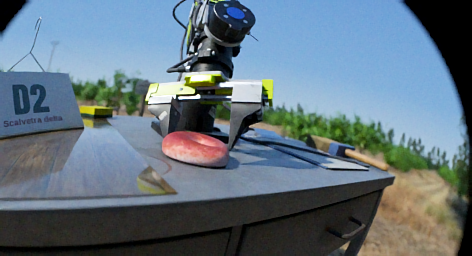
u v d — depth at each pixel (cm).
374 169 56.3
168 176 21.2
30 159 17.8
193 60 31.2
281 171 30.9
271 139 64.6
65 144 25.3
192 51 41.3
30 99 28.6
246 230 25.5
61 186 14.2
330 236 41.0
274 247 30.0
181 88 32.2
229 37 28.2
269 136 66.5
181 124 43.6
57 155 20.6
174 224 16.9
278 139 68.0
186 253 21.8
